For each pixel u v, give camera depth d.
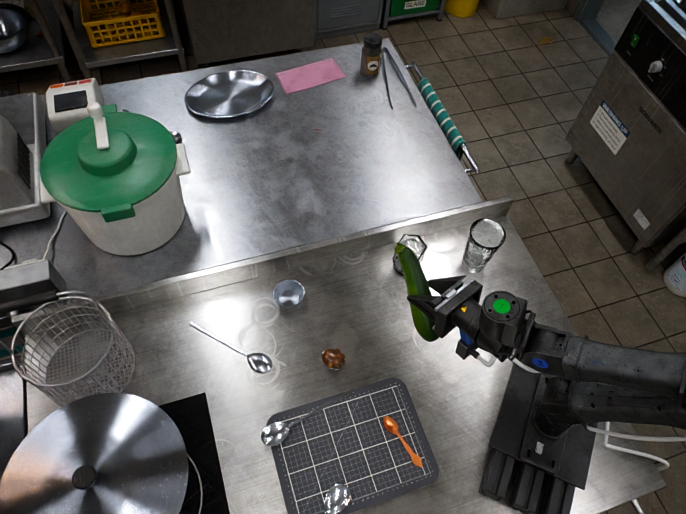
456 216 1.320
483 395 1.139
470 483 1.044
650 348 2.159
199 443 1.052
